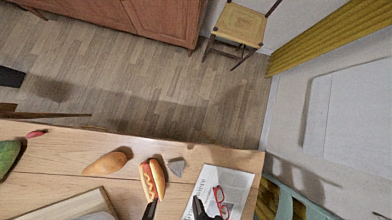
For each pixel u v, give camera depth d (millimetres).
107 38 1016
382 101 485
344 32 633
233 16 751
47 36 933
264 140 1134
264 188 831
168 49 1107
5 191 247
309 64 930
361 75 569
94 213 260
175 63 1107
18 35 898
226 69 1201
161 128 1027
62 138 274
